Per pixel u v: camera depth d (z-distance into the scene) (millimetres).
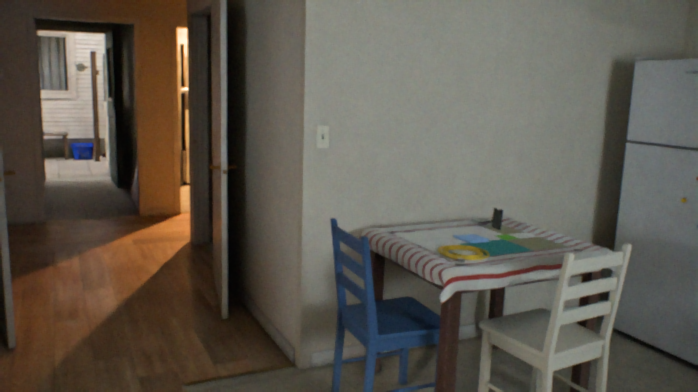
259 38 3507
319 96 2958
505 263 2544
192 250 5318
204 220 5477
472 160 3432
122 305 3984
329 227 3108
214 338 3524
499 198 3567
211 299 4148
